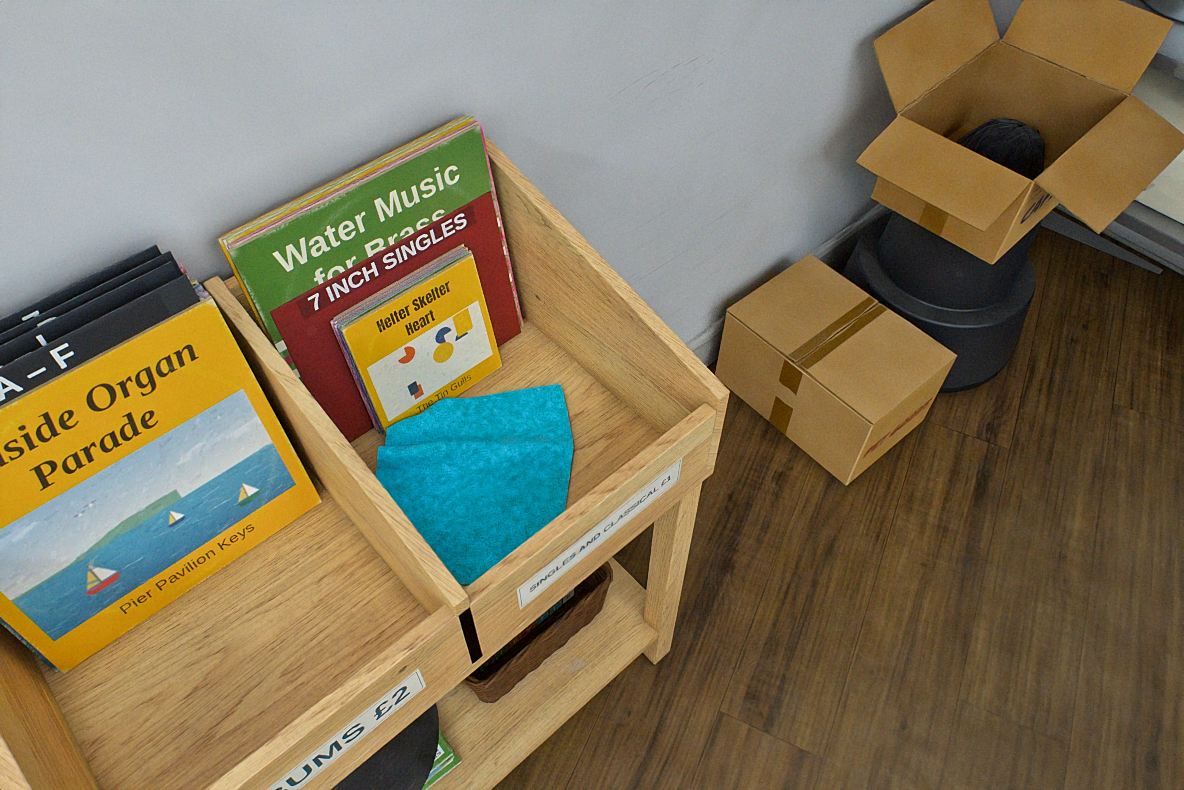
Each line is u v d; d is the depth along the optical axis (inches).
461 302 42.12
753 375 71.97
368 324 39.04
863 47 63.45
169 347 32.32
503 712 53.59
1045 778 56.08
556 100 44.69
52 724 32.88
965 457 71.46
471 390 45.18
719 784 56.00
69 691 35.60
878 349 67.41
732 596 64.02
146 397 32.65
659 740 57.72
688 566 65.55
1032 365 77.48
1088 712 58.65
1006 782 55.95
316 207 35.63
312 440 35.97
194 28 30.15
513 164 41.34
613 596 58.28
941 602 63.62
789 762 56.80
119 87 29.62
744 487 69.82
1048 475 70.33
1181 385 75.96
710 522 67.87
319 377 39.88
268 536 39.86
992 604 63.49
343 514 40.66
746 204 65.64
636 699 59.40
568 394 44.98
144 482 34.29
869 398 64.45
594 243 54.87
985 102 71.27
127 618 36.81
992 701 59.15
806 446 71.25
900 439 72.42
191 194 33.84
